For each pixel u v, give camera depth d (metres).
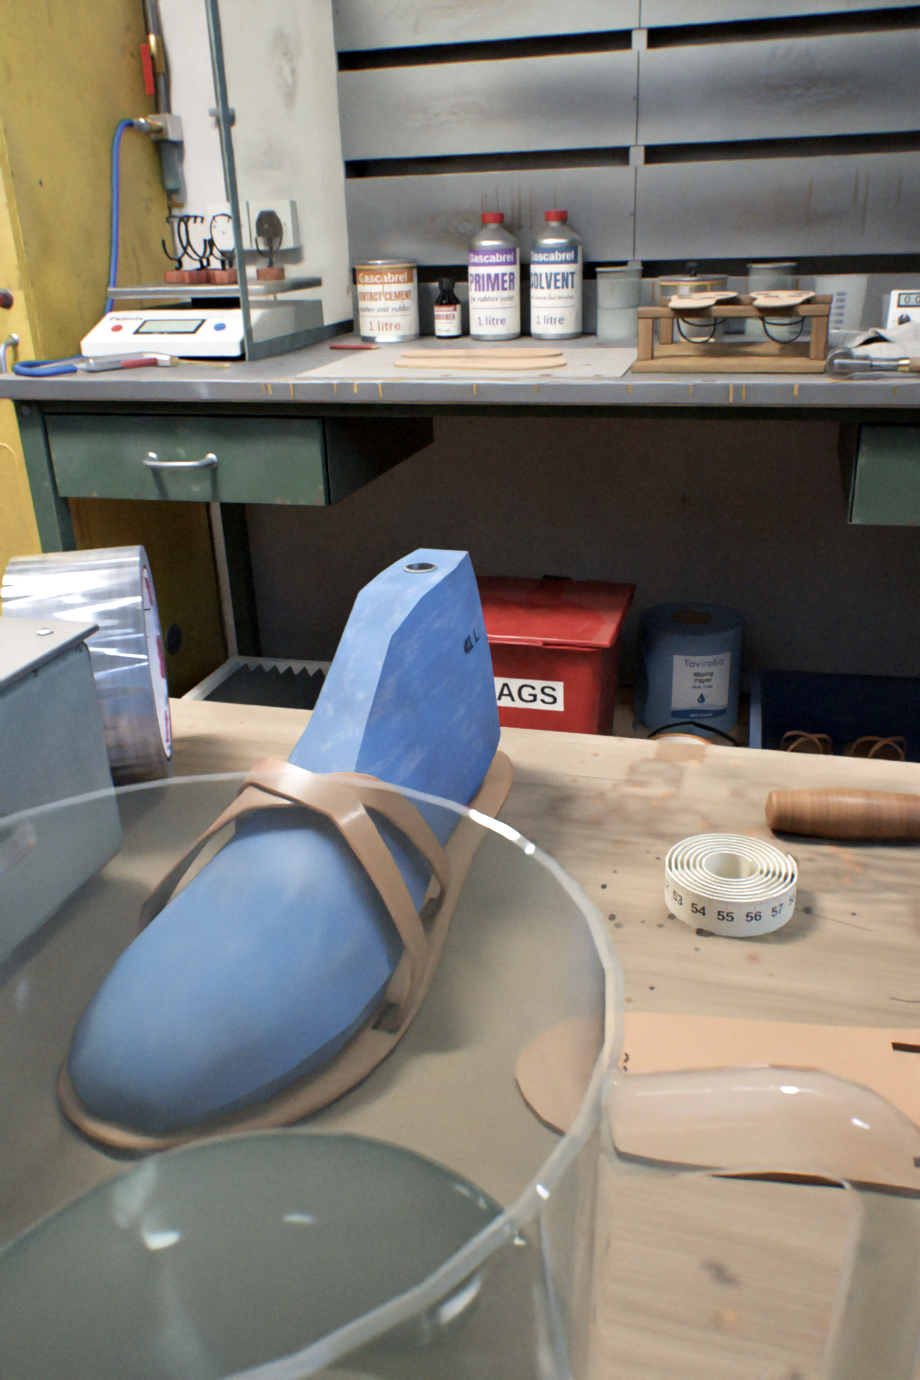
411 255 2.030
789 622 2.215
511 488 2.262
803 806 0.449
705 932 0.397
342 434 1.669
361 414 1.570
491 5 1.840
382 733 0.391
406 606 0.416
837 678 1.994
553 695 1.728
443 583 0.440
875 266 1.926
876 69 1.732
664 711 2.049
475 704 0.462
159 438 1.667
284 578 2.483
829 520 2.119
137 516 2.184
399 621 0.409
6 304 1.831
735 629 1.995
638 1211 0.288
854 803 0.446
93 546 2.051
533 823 0.474
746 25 1.842
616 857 0.446
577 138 1.882
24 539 2.003
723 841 0.428
